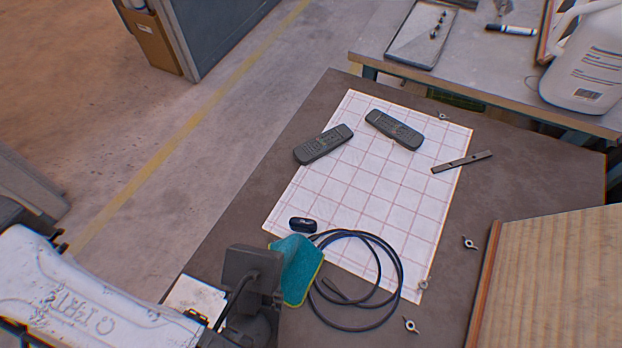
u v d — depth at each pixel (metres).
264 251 0.415
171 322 0.290
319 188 0.775
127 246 1.539
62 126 1.961
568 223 0.576
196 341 0.291
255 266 0.400
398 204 0.749
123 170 1.779
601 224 0.528
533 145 0.838
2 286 0.255
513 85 0.875
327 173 0.799
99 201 1.675
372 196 0.761
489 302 0.606
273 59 2.278
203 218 1.613
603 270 0.484
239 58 2.289
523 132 0.862
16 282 0.259
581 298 0.485
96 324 0.269
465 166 0.805
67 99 2.088
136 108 2.035
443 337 0.599
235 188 1.706
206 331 0.297
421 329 0.606
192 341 0.290
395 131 0.843
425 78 0.916
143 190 1.707
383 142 0.848
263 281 0.398
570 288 0.506
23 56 2.335
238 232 0.718
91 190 1.712
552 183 0.775
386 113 0.905
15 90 2.141
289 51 2.324
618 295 0.450
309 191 0.771
